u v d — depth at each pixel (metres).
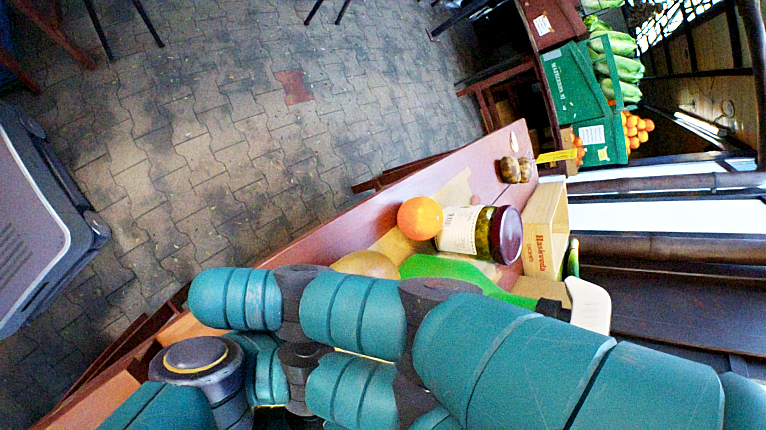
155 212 0.607
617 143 1.253
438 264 0.261
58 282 0.304
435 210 0.267
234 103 0.779
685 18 0.829
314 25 0.972
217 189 0.766
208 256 0.746
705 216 0.558
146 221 0.584
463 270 0.234
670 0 1.619
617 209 0.961
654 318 0.439
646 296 0.510
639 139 1.184
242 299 0.064
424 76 1.545
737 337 0.219
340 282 0.070
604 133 1.299
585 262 0.756
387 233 0.292
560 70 1.149
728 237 0.402
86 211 0.390
